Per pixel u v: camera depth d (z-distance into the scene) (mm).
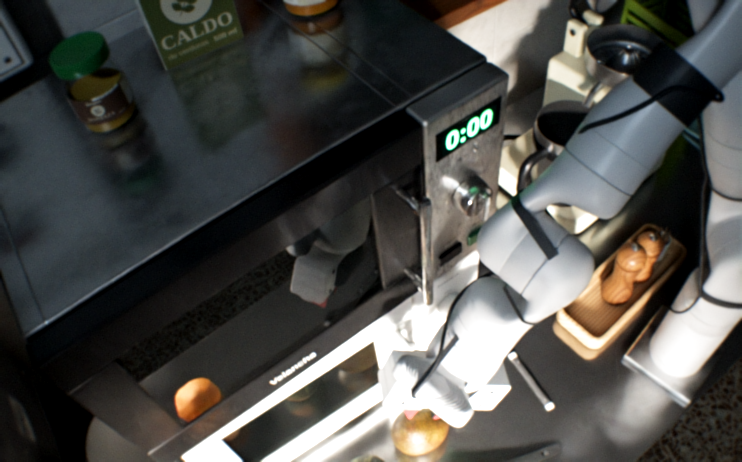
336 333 679
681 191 1151
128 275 467
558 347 986
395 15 629
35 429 839
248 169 515
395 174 553
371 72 576
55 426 930
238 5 669
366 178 530
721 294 723
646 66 445
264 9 659
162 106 576
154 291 454
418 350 673
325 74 580
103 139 557
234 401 635
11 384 852
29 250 485
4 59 613
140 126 562
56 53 507
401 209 597
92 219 499
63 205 512
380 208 573
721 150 566
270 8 659
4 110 604
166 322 484
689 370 900
